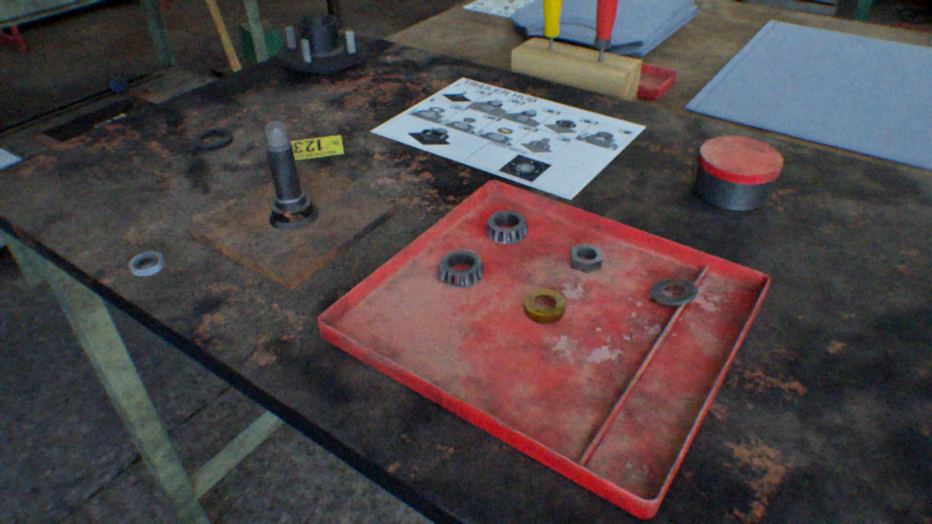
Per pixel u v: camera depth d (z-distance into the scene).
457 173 0.769
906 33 1.261
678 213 0.695
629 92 0.989
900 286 0.595
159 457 1.081
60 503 1.363
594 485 0.427
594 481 0.425
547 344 0.542
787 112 0.985
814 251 0.639
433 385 0.483
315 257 0.625
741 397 0.496
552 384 0.507
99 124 2.271
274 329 0.564
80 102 2.447
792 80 1.080
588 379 0.511
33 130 2.269
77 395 1.596
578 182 0.747
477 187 0.743
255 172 0.778
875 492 0.431
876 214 0.688
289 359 0.535
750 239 0.656
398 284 0.606
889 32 1.267
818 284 0.600
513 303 0.583
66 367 1.670
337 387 0.511
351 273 0.623
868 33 1.264
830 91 1.043
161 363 1.676
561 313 0.559
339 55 0.997
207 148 0.818
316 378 0.519
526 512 0.424
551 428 0.474
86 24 3.857
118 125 0.885
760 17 1.349
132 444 1.479
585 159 0.789
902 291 0.590
